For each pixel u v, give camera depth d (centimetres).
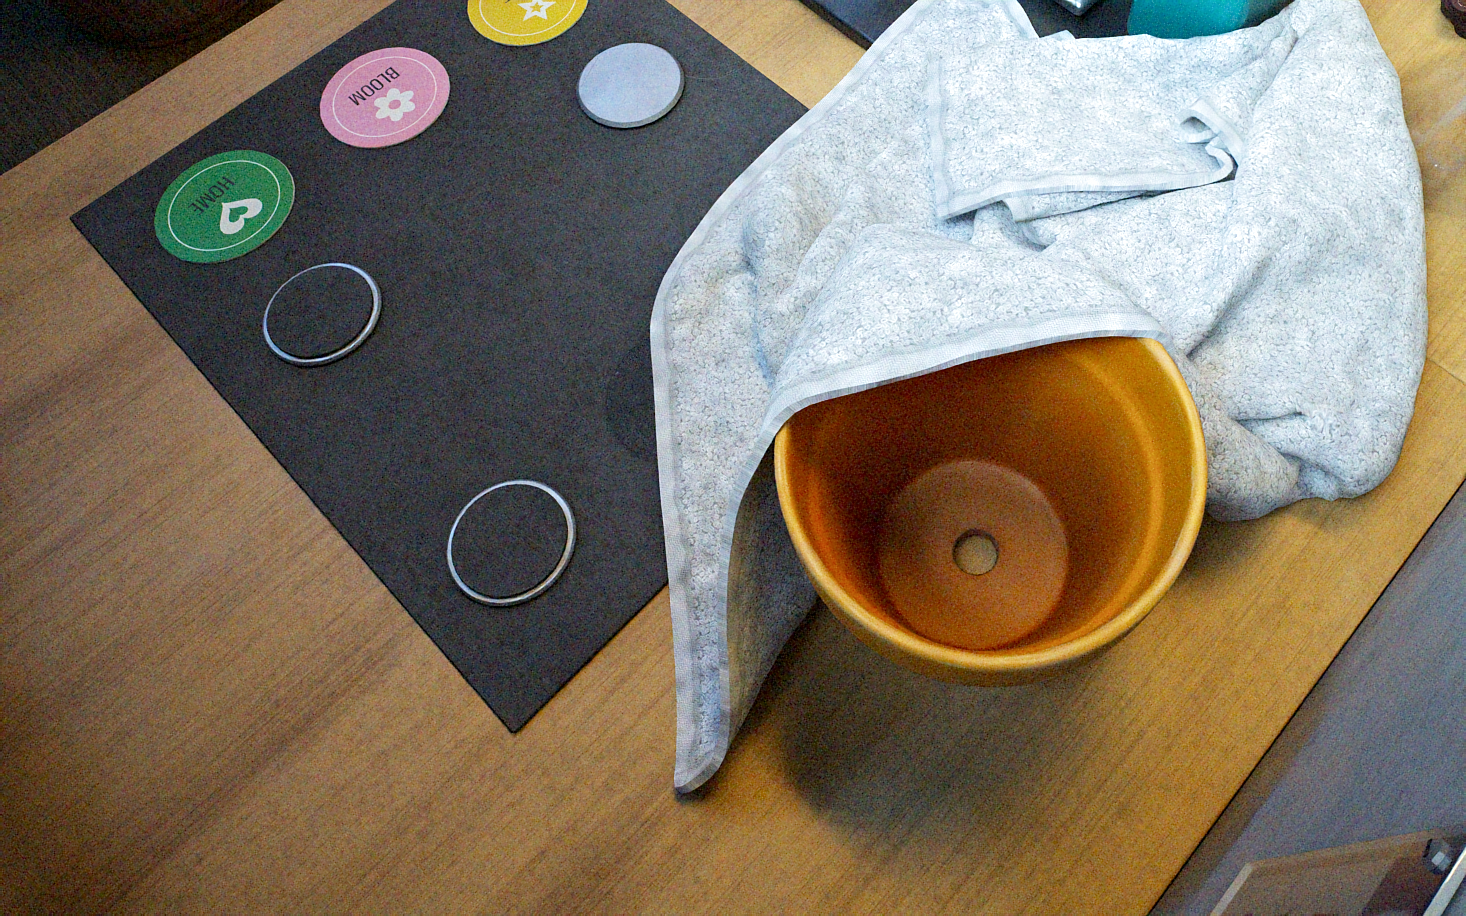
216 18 179.8
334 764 43.5
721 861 41.9
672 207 55.8
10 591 46.8
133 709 44.5
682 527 47.3
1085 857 41.9
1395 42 61.4
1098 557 43.0
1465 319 53.0
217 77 60.2
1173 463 37.9
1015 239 52.4
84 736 44.0
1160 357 37.7
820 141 55.0
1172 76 55.3
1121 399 40.6
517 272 53.9
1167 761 43.5
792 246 50.5
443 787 43.1
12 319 53.1
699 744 43.0
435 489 48.6
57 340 52.5
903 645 33.1
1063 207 51.4
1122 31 60.2
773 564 41.5
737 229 54.5
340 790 43.1
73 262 54.6
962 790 43.0
